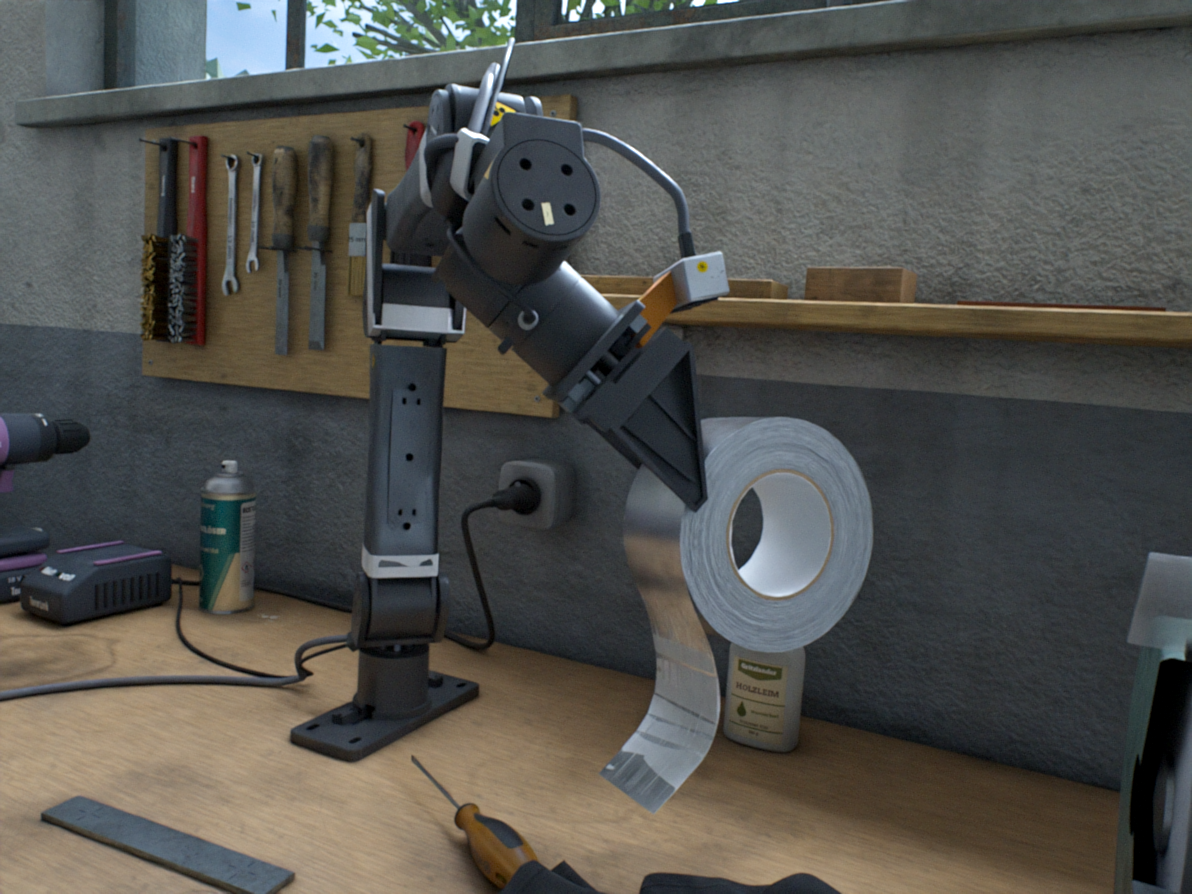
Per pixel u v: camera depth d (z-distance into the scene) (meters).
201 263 1.258
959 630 0.860
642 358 0.513
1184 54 0.754
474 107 0.541
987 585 0.846
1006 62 0.814
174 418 1.351
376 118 1.117
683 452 0.541
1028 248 0.816
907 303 0.764
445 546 1.134
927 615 0.873
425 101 1.105
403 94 1.109
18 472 1.532
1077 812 0.752
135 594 1.109
